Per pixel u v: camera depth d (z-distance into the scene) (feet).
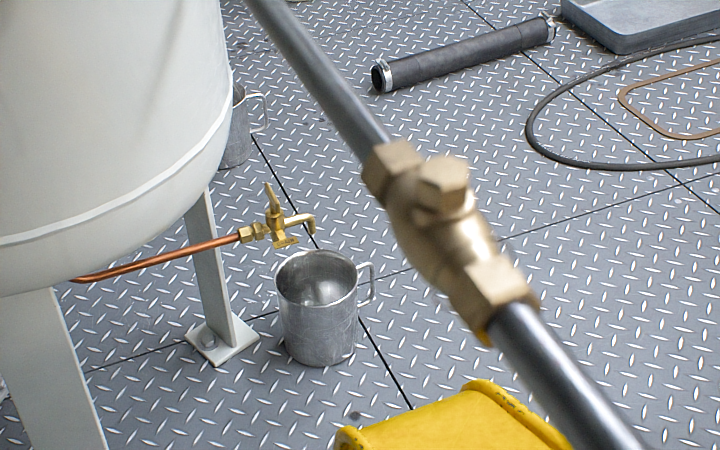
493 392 1.935
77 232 2.131
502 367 3.533
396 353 3.610
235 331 3.707
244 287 3.951
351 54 5.541
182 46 2.149
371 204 4.372
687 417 3.326
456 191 0.631
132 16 1.968
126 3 1.943
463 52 5.220
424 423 1.895
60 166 2.011
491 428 1.825
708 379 3.458
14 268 2.133
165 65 2.111
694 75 5.143
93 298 3.941
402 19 5.866
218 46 2.385
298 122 4.972
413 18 5.869
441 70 5.198
